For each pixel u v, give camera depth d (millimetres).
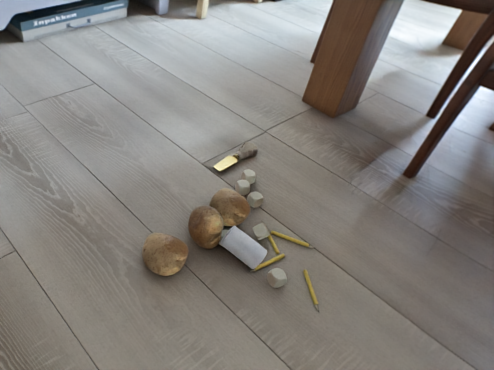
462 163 1049
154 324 683
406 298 743
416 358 660
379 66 1441
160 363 636
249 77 1332
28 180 925
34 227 824
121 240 810
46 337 658
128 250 793
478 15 1507
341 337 682
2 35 1475
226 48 1484
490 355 673
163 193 915
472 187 982
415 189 966
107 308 700
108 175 950
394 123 1173
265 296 733
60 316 685
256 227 814
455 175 1012
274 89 1282
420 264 802
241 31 1605
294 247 819
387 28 1047
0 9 1286
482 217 907
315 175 985
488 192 970
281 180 966
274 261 786
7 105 1144
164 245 728
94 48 1433
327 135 1111
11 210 855
